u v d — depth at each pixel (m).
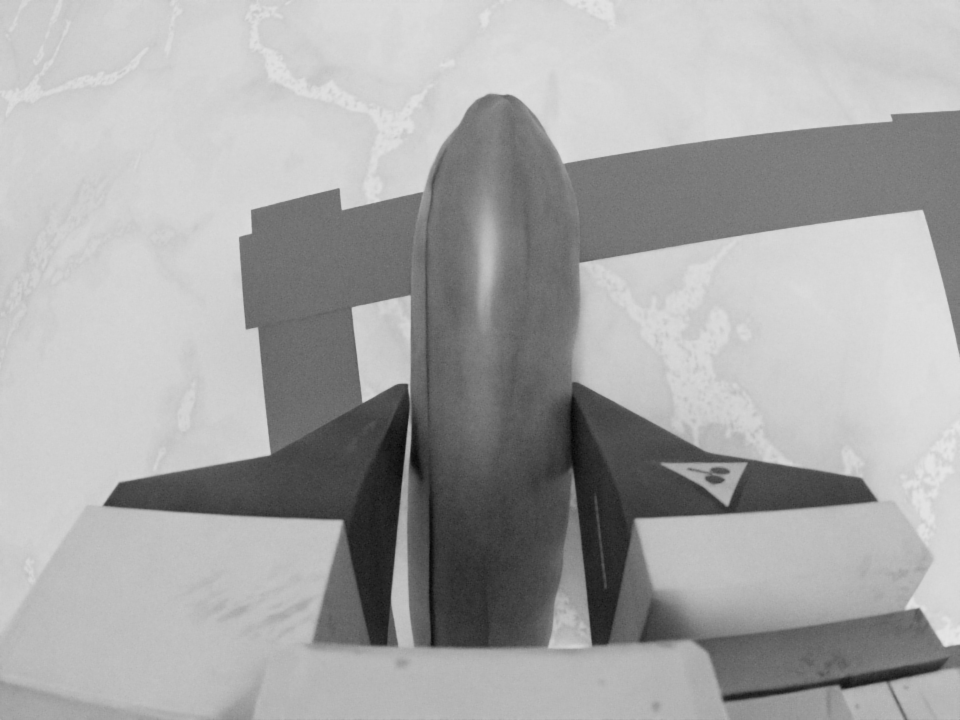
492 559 0.115
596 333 0.177
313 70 0.201
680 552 0.064
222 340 0.193
